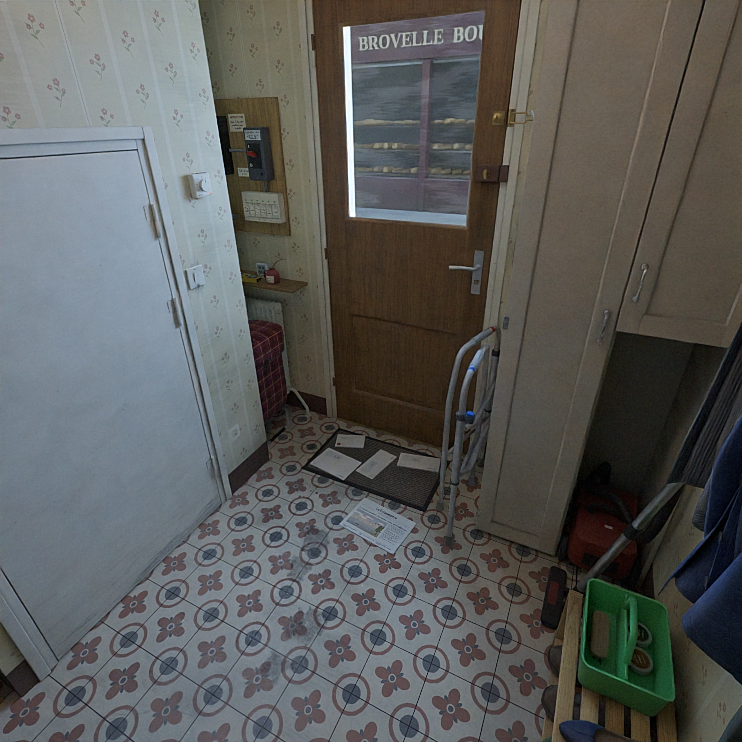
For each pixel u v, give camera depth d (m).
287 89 1.999
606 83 1.125
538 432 1.644
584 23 1.094
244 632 1.619
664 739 1.078
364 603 1.710
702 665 1.084
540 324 1.467
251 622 1.652
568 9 1.091
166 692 1.452
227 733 1.352
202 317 1.804
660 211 1.185
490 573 1.815
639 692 1.086
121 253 1.440
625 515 1.734
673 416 1.779
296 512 2.114
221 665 1.522
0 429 1.229
